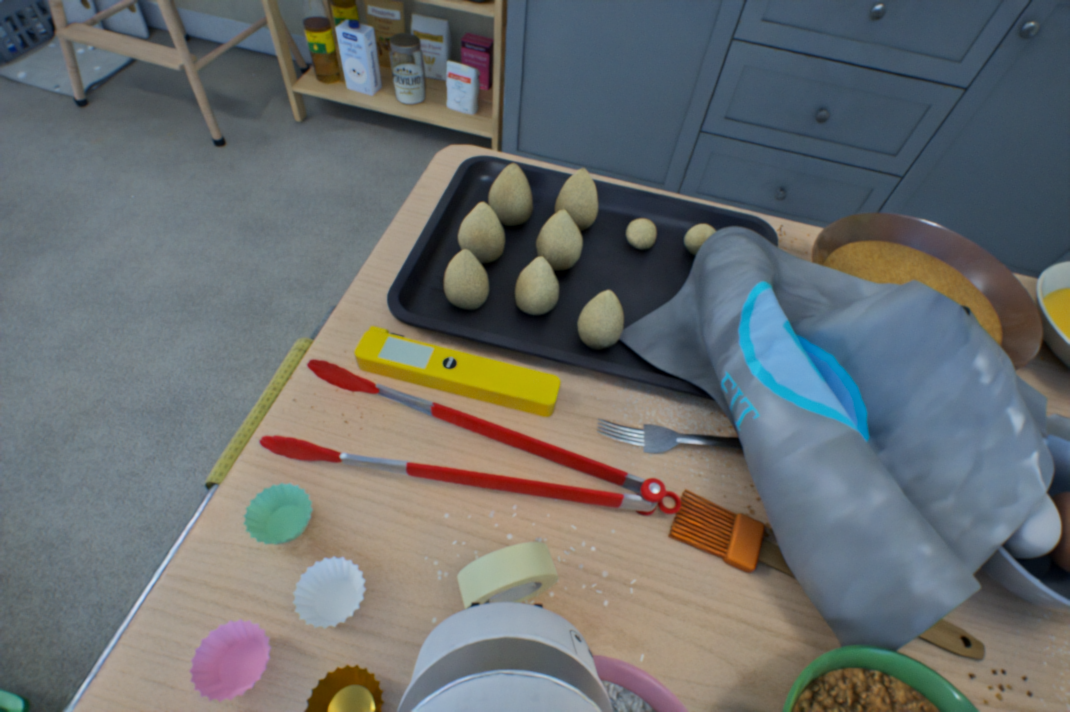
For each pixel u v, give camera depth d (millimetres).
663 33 1301
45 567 1009
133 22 2027
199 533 346
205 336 1331
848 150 1401
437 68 1833
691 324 479
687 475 402
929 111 1288
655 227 521
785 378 352
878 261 521
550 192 566
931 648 348
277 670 308
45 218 1500
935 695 292
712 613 348
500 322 465
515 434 380
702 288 442
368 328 450
